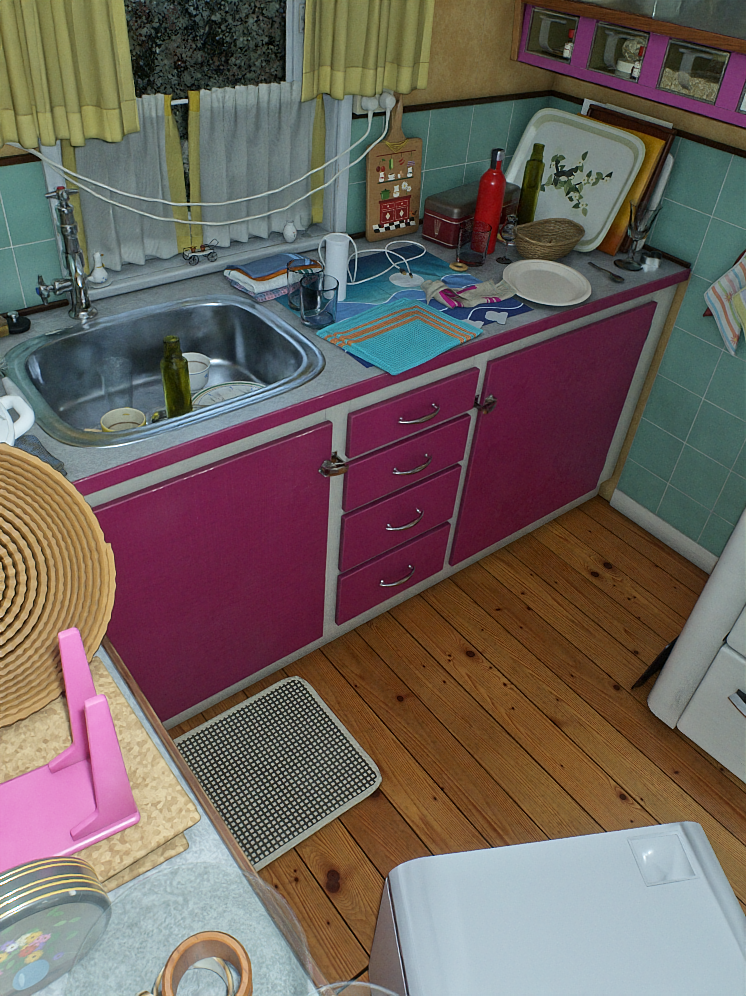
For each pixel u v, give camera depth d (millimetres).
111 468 1186
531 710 1859
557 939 979
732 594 1541
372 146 1782
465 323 1624
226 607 1559
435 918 991
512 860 1056
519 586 2180
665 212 1977
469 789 1688
